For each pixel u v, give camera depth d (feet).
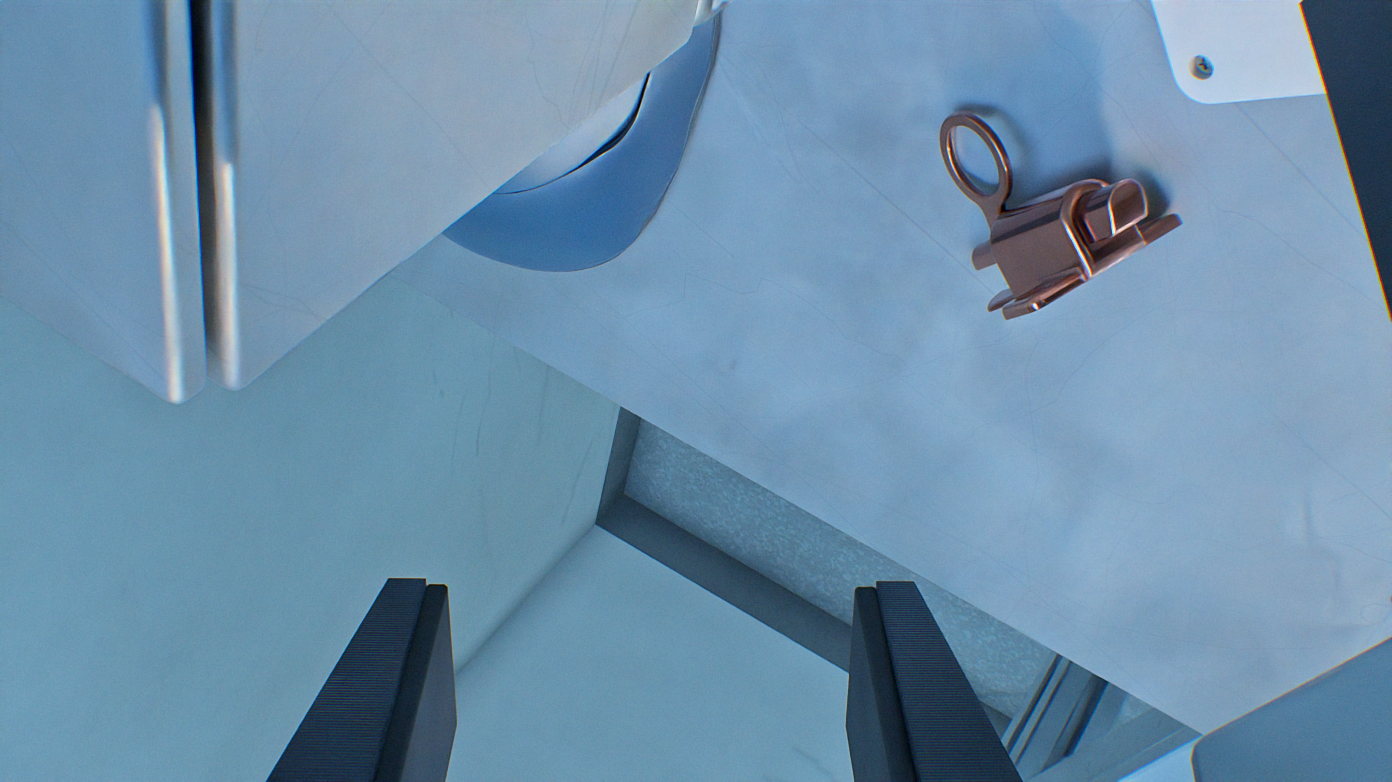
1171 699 1.390
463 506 4.769
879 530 1.460
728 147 1.295
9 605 2.899
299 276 0.590
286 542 3.820
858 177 1.245
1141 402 1.227
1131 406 1.234
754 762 5.507
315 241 0.587
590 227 1.337
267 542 3.729
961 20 1.120
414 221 0.649
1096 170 1.132
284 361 3.376
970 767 0.393
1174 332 1.175
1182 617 1.330
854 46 1.178
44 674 3.126
